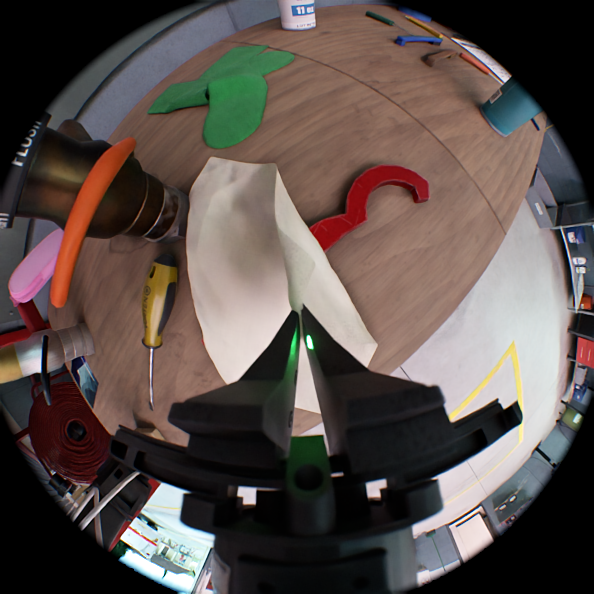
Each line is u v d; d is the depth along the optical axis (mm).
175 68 136
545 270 766
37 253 115
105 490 70
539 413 886
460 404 1038
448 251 145
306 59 123
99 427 349
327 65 124
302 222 129
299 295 96
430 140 128
